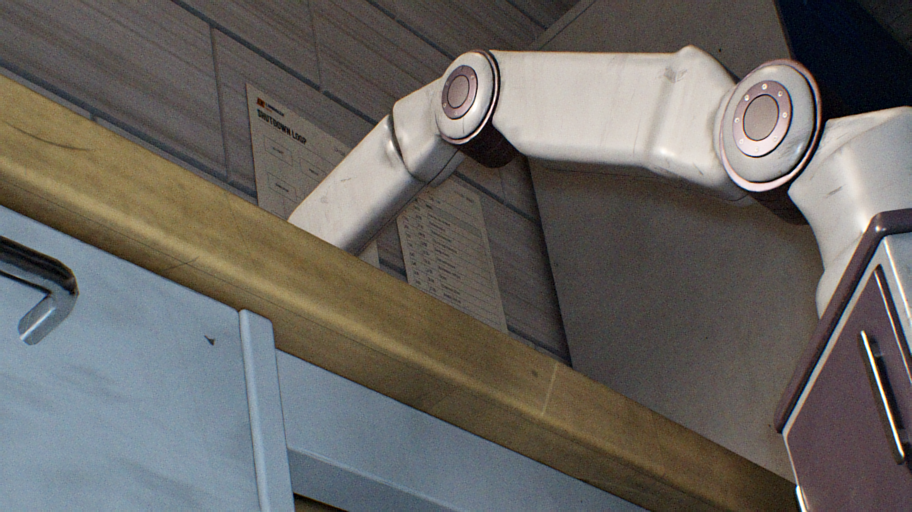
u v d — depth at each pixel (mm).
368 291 787
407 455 810
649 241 2281
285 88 2038
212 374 693
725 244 2191
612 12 2435
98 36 1781
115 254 680
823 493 995
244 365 718
